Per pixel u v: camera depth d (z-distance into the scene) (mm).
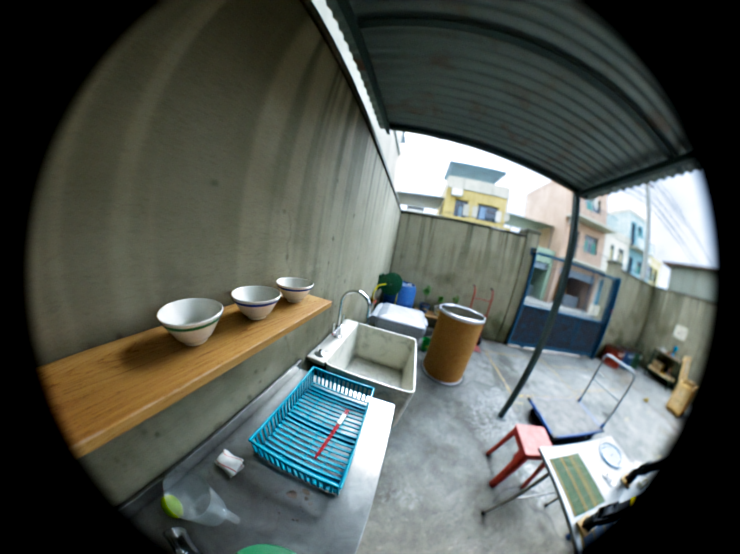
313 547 128
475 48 387
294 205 551
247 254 418
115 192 104
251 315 333
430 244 3253
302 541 138
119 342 126
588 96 249
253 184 378
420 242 3302
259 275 474
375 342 1316
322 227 759
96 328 91
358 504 267
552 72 280
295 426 485
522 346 2831
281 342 630
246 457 319
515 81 451
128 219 139
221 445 319
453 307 2074
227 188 315
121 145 85
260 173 387
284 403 489
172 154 177
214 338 250
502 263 2902
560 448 376
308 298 552
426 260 3314
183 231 245
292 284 546
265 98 303
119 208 119
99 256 98
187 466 191
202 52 110
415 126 1204
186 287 271
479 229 2954
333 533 176
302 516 206
